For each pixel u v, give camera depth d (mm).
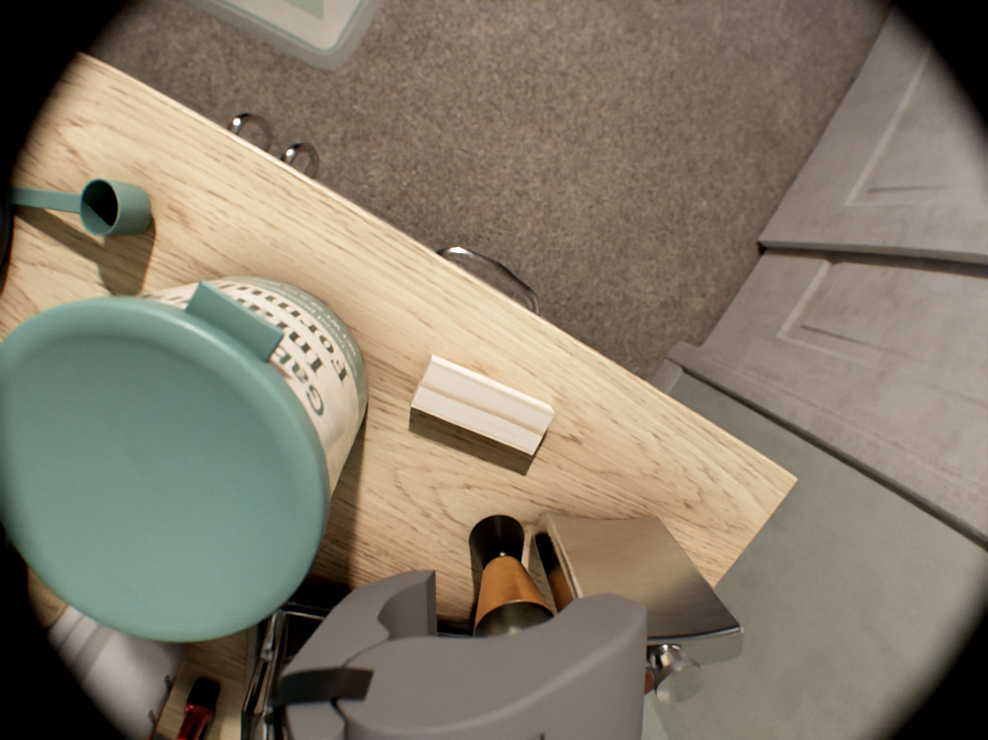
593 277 1194
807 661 583
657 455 314
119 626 152
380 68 995
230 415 140
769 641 649
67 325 124
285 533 153
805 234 1051
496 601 232
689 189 1168
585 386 293
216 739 332
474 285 266
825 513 679
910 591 515
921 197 799
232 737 333
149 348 131
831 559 633
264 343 143
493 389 269
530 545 319
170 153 224
